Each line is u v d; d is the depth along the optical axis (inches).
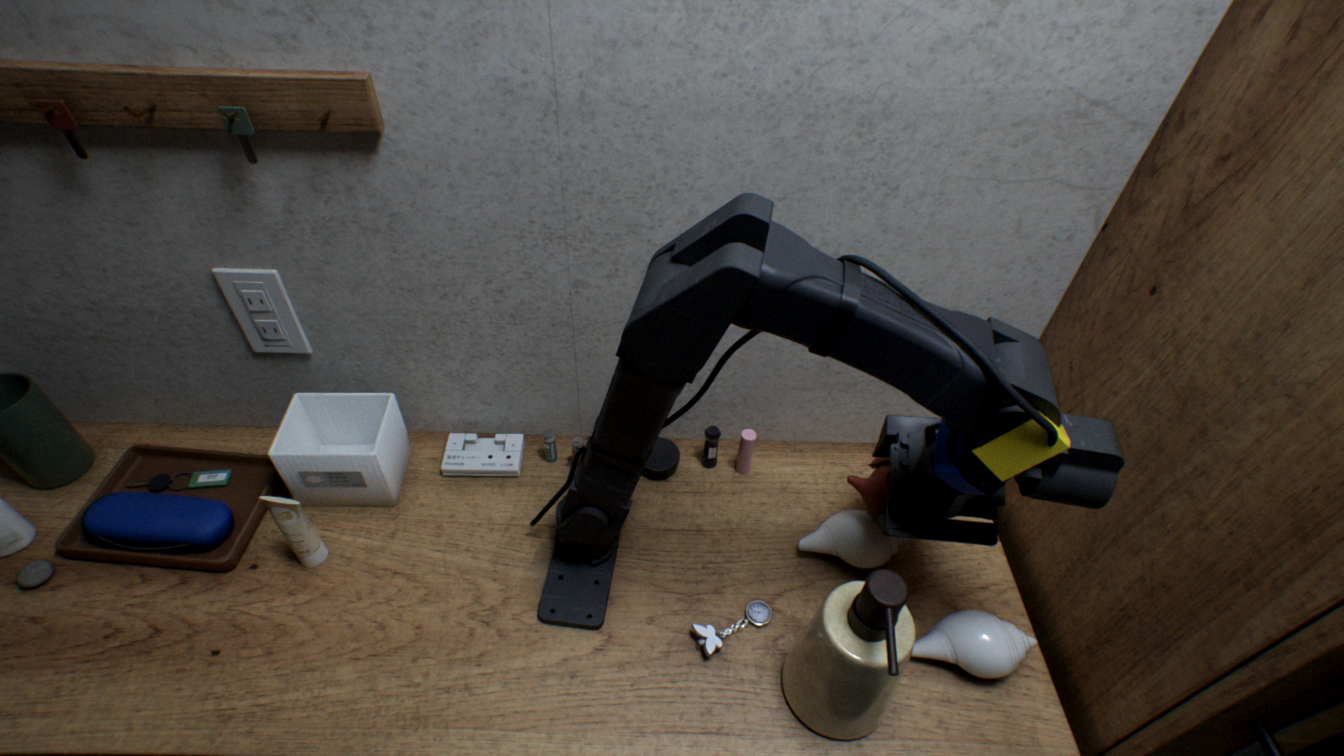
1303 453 18.64
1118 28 21.99
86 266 29.45
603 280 29.47
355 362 33.21
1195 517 22.13
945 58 22.72
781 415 35.30
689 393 34.28
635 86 23.59
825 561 31.75
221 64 23.30
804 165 25.53
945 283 29.21
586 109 24.19
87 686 27.41
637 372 21.50
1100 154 24.98
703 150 25.20
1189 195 22.74
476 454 34.79
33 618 29.29
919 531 25.60
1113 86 23.26
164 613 29.50
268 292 29.94
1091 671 27.00
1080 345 28.23
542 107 24.17
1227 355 21.08
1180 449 22.81
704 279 17.87
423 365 33.26
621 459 25.38
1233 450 20.78
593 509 27.32
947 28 22.06
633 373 21.59
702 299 18.34
